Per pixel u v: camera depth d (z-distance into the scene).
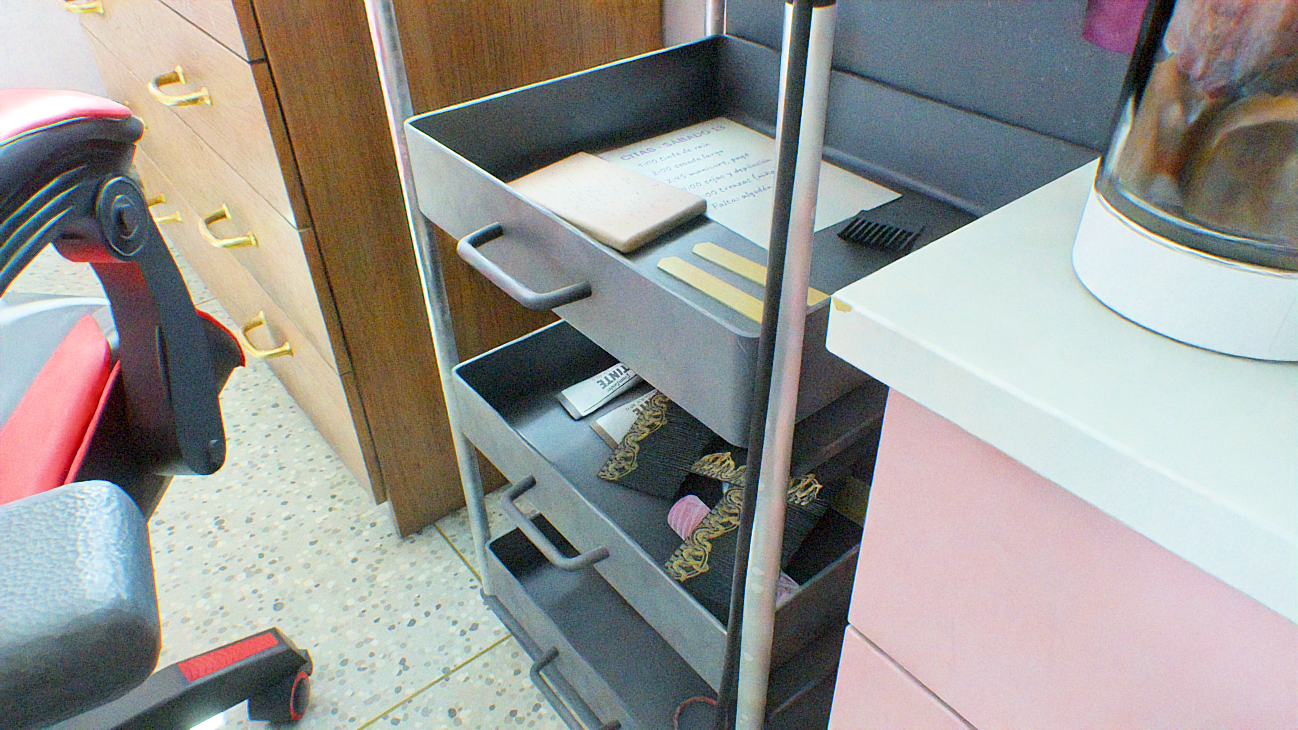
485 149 0.703
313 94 0.824
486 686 0.981
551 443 0.808
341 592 1.091
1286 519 0.194
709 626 0.568
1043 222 0.306
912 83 0.675
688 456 0.765
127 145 0.577
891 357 0.263
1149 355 0.243
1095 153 0.577
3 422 0.631
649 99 0.785
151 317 0.608
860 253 0.618
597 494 0.754
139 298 0.602
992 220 0.308
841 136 0.741
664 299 0.458
